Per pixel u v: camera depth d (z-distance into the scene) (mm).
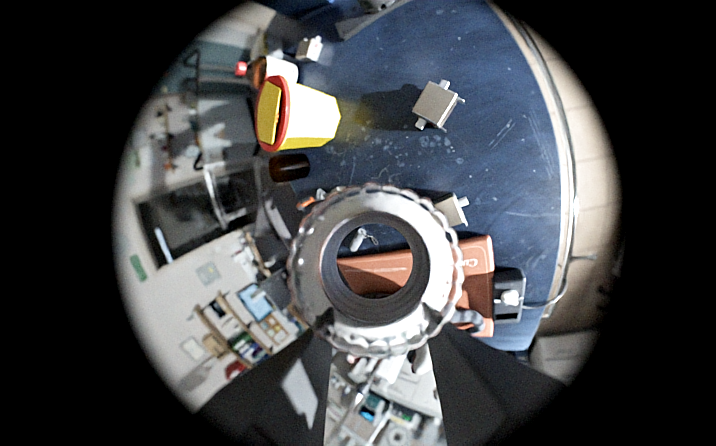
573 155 97
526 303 188
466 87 131
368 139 244
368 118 226
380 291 379
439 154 196
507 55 78
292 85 154
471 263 219
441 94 136
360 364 1315
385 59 160
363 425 863
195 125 977
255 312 1523
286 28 184
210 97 1010
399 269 311
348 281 442
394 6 95
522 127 115
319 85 237
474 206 198
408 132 205
